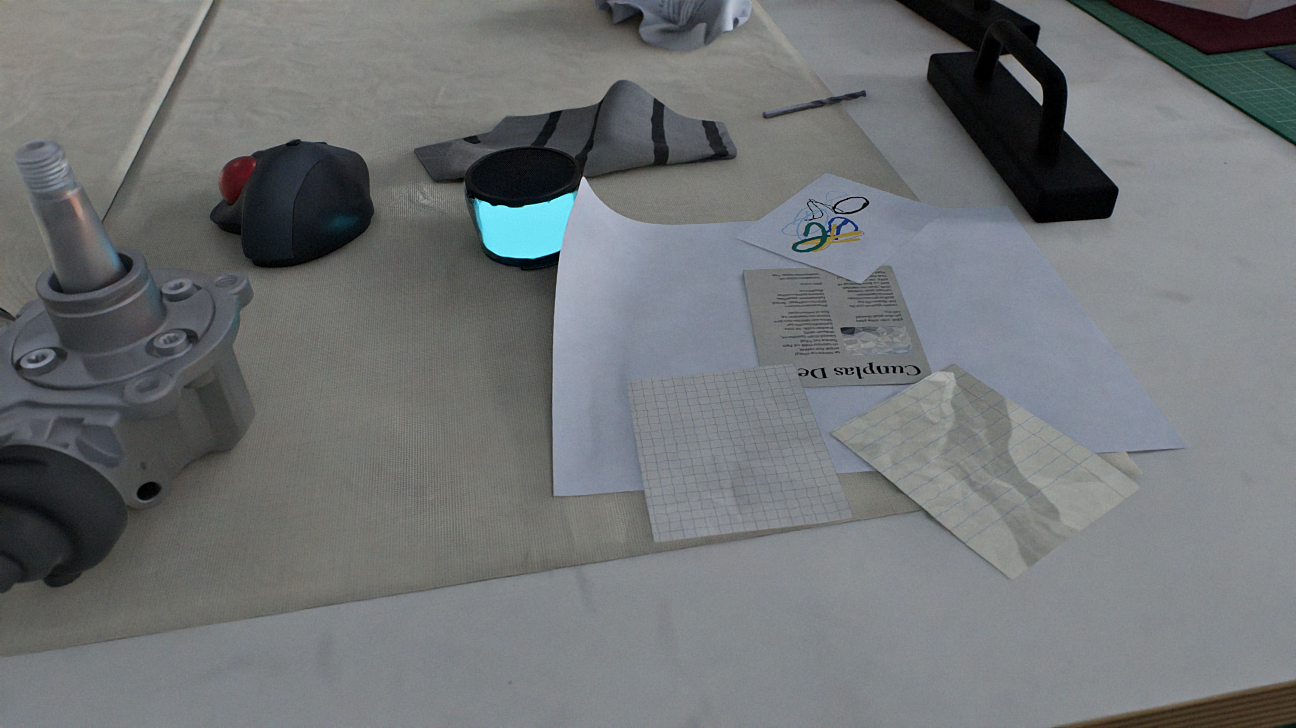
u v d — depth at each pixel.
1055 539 0.394
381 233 0.592
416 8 0.908
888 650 0.355
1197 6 0.849
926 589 0.376
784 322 0.509
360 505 0.416
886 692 0.342
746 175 0.638
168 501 0.421
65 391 0.380
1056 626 0.362
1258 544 0.390
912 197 0.610
